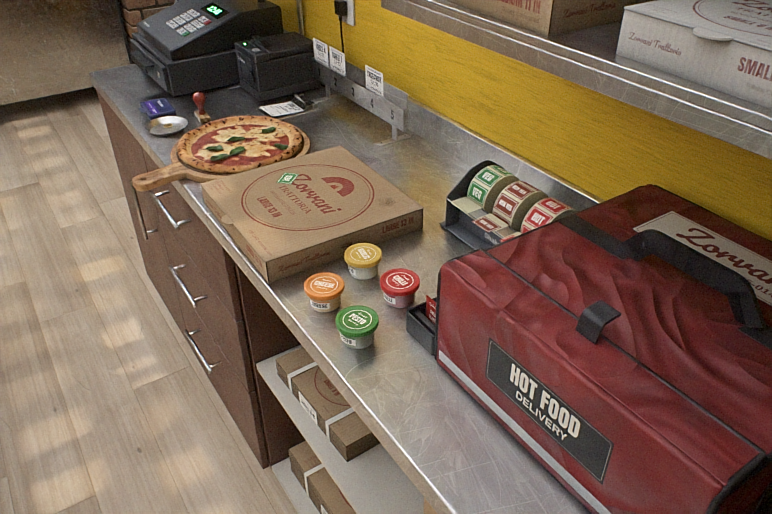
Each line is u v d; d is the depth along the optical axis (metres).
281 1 2.104
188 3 2.031
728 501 0.612
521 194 1.152
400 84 1.672
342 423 1.323
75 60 3.995
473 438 0.858
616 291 0.830
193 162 1.452
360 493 1.250
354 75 1.669
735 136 0.578
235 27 1.873
